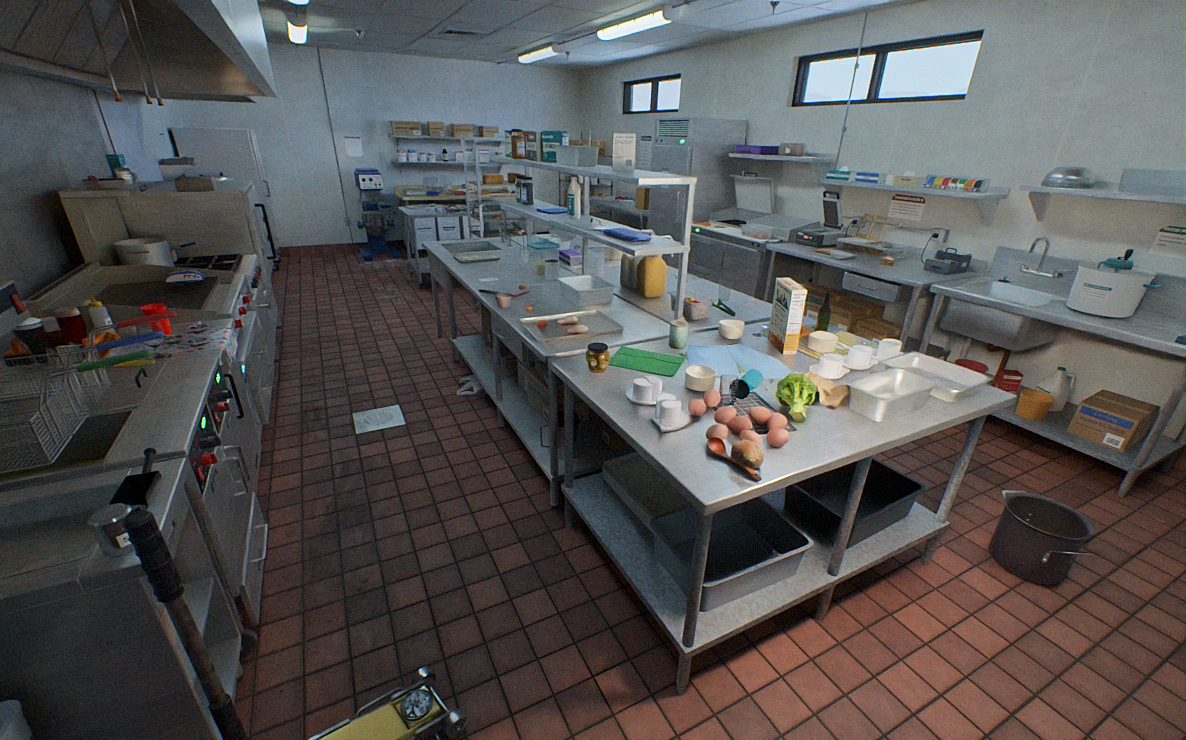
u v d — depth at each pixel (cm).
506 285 334.4
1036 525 251.4
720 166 587.6
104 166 394.7
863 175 449.0
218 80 422.3
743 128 582.3
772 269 494.0
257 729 169.8
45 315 233.7
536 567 236.4
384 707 166.8
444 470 302.4
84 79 340.2
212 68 417.9
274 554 239.7
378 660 193.0
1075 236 347.9
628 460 256.9
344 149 775.3
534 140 329.6
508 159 354.2
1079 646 205.8
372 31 591.6
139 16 376.6
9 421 165.0
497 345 319.0
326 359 443.9
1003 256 380.6
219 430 196.9
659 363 223.7
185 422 167.6
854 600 223.8
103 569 113.5
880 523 222.7
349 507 270.5
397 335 500.3
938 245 426.2
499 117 857.0
